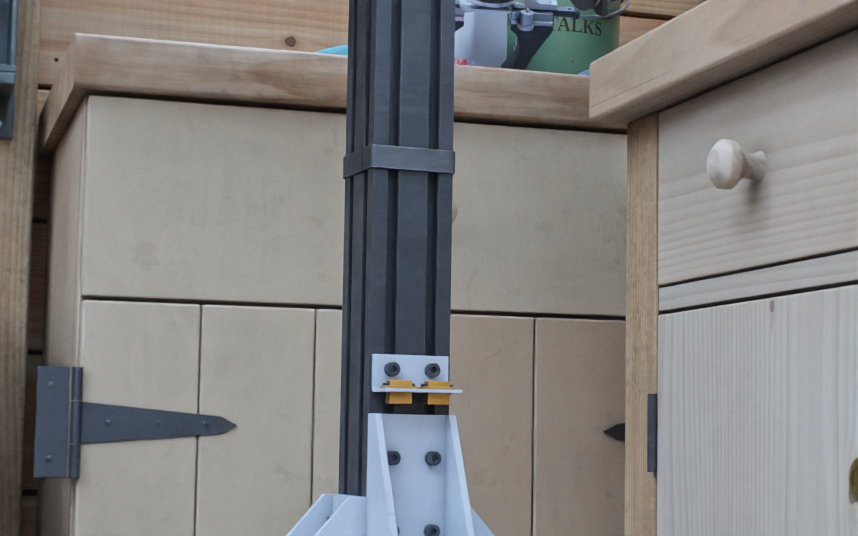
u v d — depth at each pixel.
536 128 1.548
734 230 1.212
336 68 1.482
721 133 1.238
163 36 1.848
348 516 1.172
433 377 1.202
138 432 1.415
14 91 1.709
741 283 1.203
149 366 1.424
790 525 1.118
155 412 1.420
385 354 1.189
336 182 1.487
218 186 1.455
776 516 1.137
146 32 1.843
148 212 1.435
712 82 1.243
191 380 1.433
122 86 1.428
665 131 1.331
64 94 1.499
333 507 1.223
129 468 1.412
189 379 1.433
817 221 1.102
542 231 1.541
